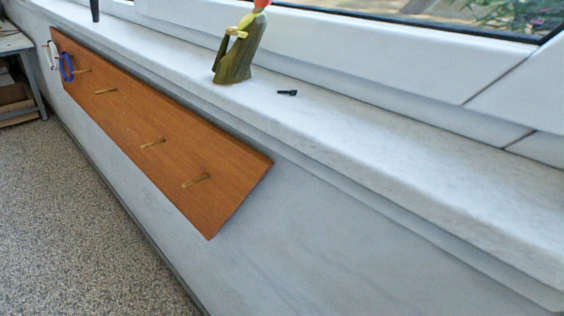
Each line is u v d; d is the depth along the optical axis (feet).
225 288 2.233
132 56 1.591
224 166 1.372
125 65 2.110
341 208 1.015
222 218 1.605
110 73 2.180
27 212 4.241
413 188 0.646
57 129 6.226
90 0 2.036
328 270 1.196
